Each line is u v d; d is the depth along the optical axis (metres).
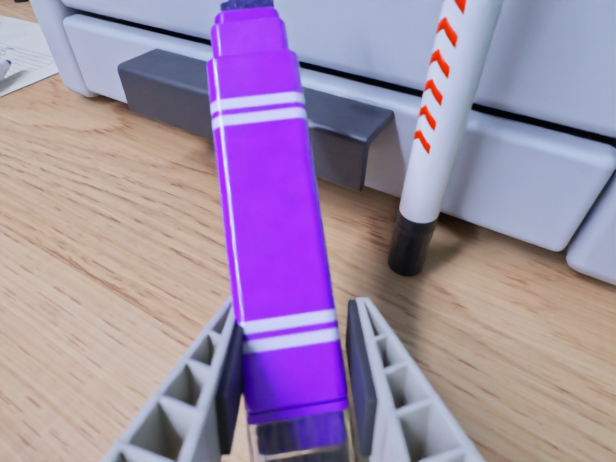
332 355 0.086
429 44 0.143
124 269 0.172
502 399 0.133
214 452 0.068
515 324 0.154
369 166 0.182
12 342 0.146
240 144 0.093
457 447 0.057
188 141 0.246
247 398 0.084
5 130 0.254
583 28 0.118
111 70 0.236
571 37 0.121
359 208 0.202
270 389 0.084
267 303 0.087
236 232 0.089
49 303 0.158
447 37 0.107
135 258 0.176
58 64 0.264
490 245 0.185
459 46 0.106
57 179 0.217
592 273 0.160
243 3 0.109
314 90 0.171
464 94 0.115
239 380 0.081
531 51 0.129
